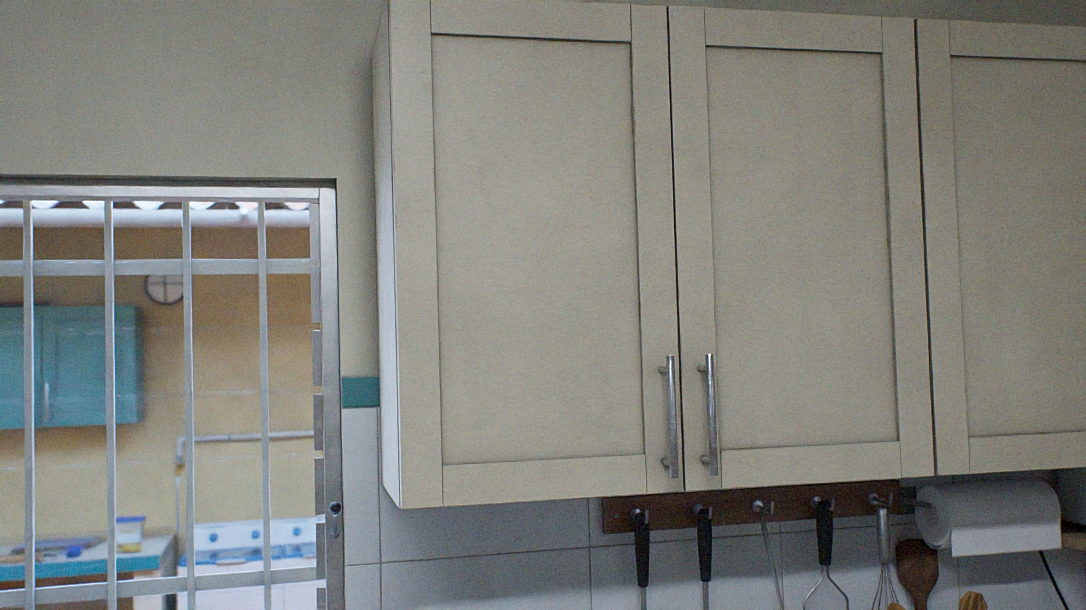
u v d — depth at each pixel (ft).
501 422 4.640
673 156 4.875
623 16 4.848
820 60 5.106
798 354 4.999
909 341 5.114
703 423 4.839
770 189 5.008
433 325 4.564
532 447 4.668
